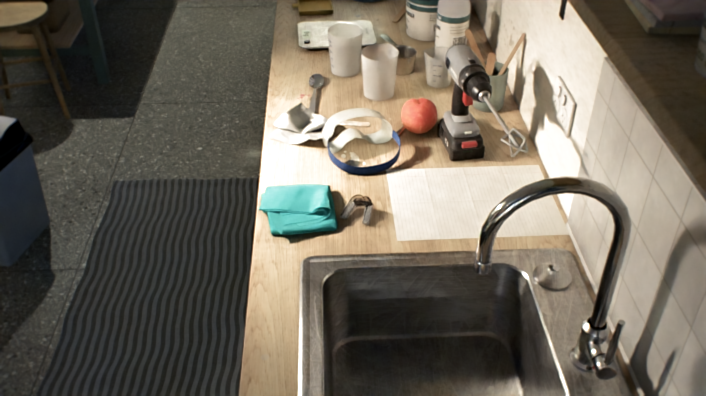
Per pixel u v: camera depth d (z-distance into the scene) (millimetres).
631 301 1147
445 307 1405
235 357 2340
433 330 1436
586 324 1122
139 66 3964
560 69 1484
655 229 1056
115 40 4223
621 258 1028
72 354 2352
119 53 4089
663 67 706
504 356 1398
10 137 2576
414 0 2044
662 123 650
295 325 1234
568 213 1460
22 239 2730
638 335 1125
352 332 1429
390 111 1796
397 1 2347
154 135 3408
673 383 1014
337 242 1404
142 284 2608
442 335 1439
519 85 1799
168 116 3545
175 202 2990
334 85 1902
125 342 2392
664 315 1035
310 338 1208
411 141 1688
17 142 2610
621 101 1164
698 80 685
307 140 1692
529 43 1701
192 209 2953
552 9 1524
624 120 1154
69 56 4061
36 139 3382
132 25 4389
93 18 3591
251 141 3366
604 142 1240
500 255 1370
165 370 2300
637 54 728
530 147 1668
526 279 1325
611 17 800
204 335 2416
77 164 3219
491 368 1375
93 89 3760
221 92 3733
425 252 1376
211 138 3387
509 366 1379
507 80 1915
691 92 667
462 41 1958
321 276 1326
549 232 1427
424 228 1437
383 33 2155
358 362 1387
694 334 951
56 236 2829
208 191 3049
